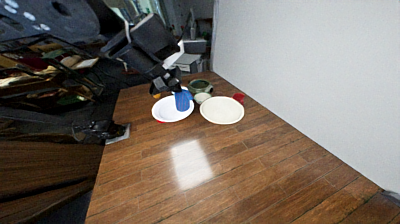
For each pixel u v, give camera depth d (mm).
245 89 756
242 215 316
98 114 1675
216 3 606
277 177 381
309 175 379
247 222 305
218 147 480
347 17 258
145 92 879
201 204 340
